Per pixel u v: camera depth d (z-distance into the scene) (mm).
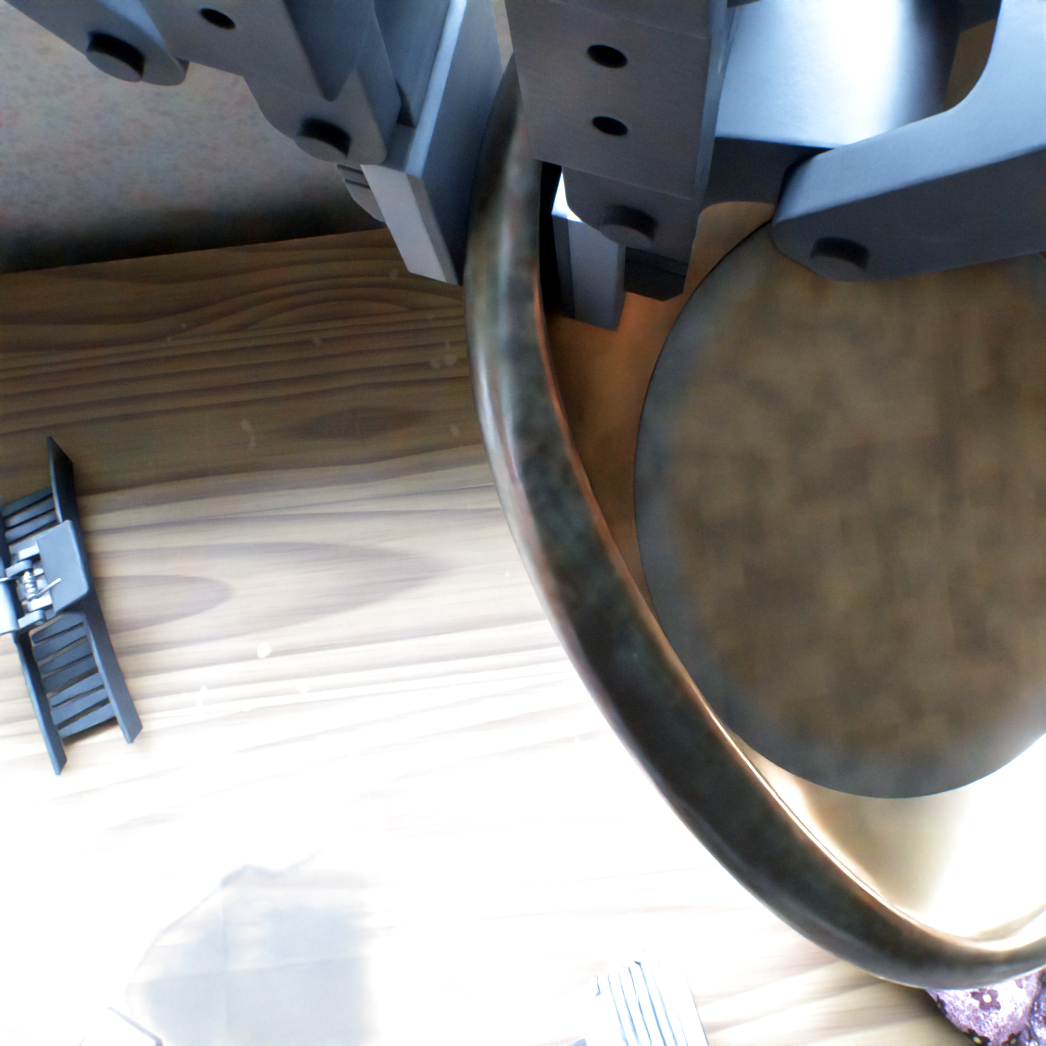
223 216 555
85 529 501
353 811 473
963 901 170
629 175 90
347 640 487
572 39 74
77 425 511
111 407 512
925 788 176
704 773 150
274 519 499
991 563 178
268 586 493
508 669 482
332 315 517
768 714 173
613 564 145
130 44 110
